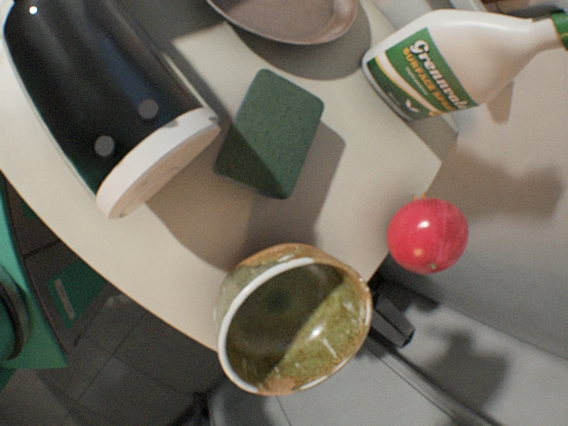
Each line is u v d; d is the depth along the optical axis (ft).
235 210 0.687
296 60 0.696
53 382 2.752
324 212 0.779
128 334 3.267
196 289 0.672
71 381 2.900
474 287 2.085
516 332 1.871
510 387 1.562
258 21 0.626
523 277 1.277
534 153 0.695
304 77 0.711
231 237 0.691
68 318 1.052
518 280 1.355
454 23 0.401
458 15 0.389
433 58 0.513
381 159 0.837
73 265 1.301
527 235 1.027
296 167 0.620
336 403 2.091
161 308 0.643
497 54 0.369
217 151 0.654
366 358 2.291
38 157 0.484
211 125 0.401
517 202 0.966
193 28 0.585
